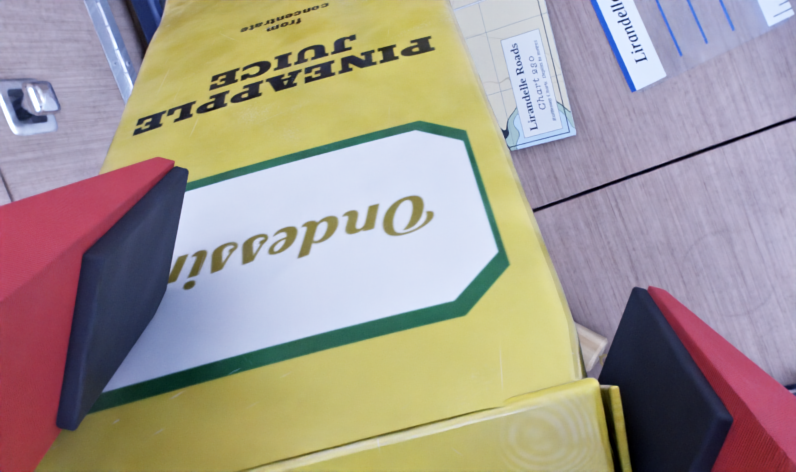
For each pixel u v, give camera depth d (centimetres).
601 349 60.2
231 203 12.7
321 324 9.9
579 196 60.8
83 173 63.7
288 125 14.2
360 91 14.6
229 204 12.7
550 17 59.1
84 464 9.2
